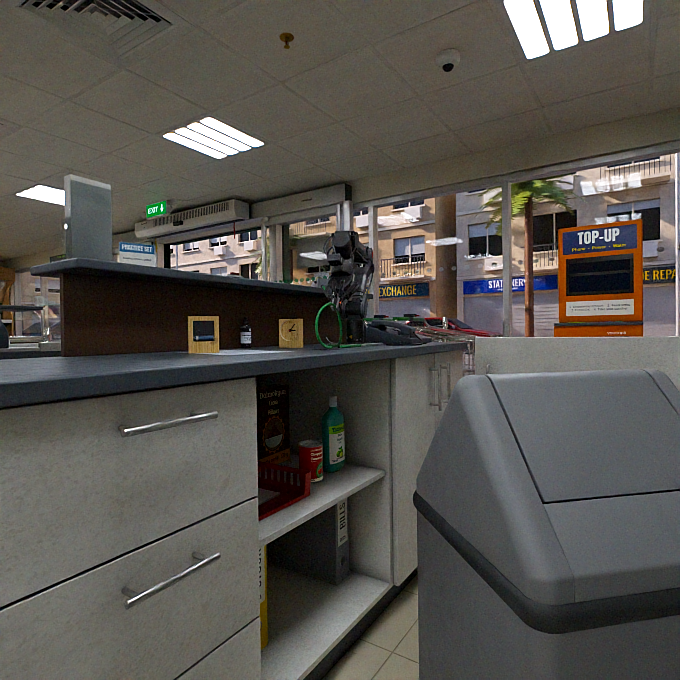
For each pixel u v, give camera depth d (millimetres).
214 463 824
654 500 548
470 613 616
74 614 619
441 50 2362
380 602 1469
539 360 1825
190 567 731
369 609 1329
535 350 1832
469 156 3755
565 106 2977
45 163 3831
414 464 1551
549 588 473
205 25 2144
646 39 2296
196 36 2223
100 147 3520
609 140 3211
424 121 3164
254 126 3201
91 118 3047
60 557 605
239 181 4355
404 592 1592
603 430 607
